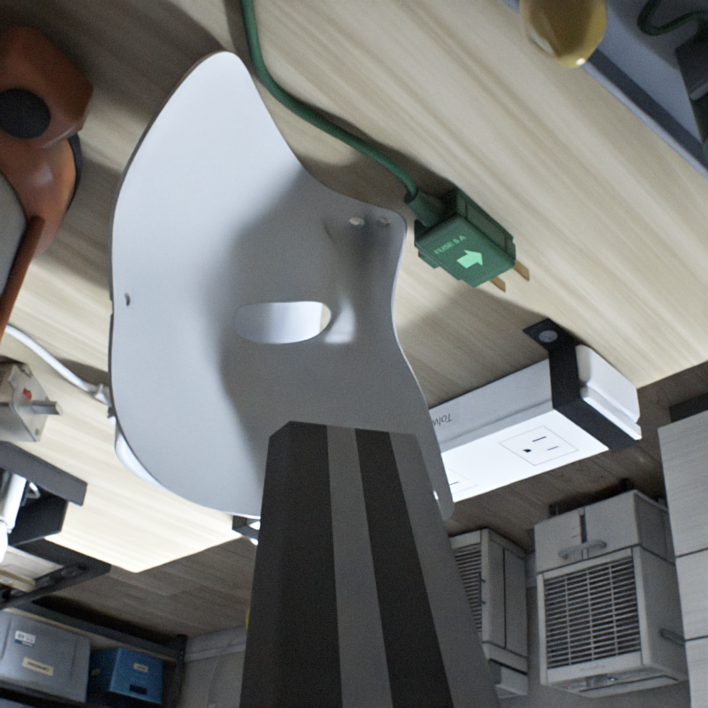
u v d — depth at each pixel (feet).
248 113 0.982
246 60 0.945
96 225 1.197
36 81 0.870
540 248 1.176
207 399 0.972
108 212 1.173
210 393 0.981
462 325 1.339
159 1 0.884
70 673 10.693
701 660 4.740
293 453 0.264
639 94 0.898
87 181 1.123
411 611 0.188
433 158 1.052
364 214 1.125
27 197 0.968
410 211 1.134
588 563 6.764
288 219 1.068
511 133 1.008
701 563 5.039
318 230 1.084
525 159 1.041
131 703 12.009
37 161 0.951
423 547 0.218
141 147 0.814
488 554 7.733
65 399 1.627
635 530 6.550
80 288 1.325
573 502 7.425
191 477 0.913
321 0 0.874
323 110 1.000
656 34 0.834
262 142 1.016
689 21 0.815
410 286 1.267
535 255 1.189
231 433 0.999
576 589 6.743
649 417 6.138
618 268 1.198
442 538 0.224
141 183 0.863
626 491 6.883
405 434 0.294
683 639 6.302
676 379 5.693
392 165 1.029
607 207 1.099
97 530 2.206
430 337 1.372
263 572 0.203
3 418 1.511
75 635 11.012
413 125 1.010
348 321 1.064
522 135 1.010
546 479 7.075
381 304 1.099
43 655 10.532
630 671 6.118
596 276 1.217
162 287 0.924
